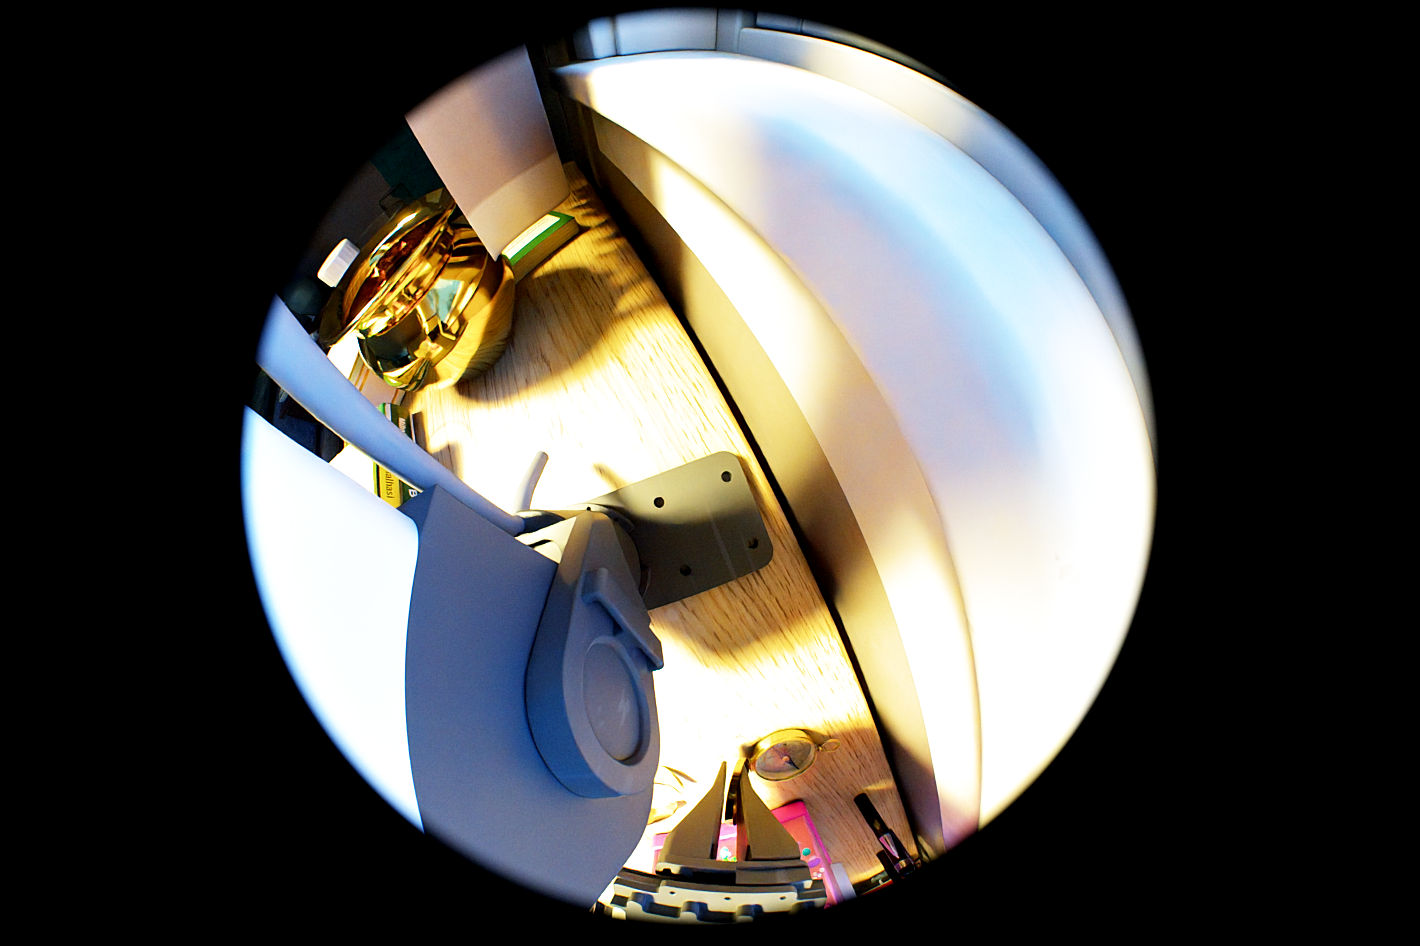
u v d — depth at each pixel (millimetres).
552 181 89
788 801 118
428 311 89
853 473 74
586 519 70
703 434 165
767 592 150
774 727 133
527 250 172
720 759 128
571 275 187
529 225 100
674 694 138
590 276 186
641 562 142
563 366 172
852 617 143
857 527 104
